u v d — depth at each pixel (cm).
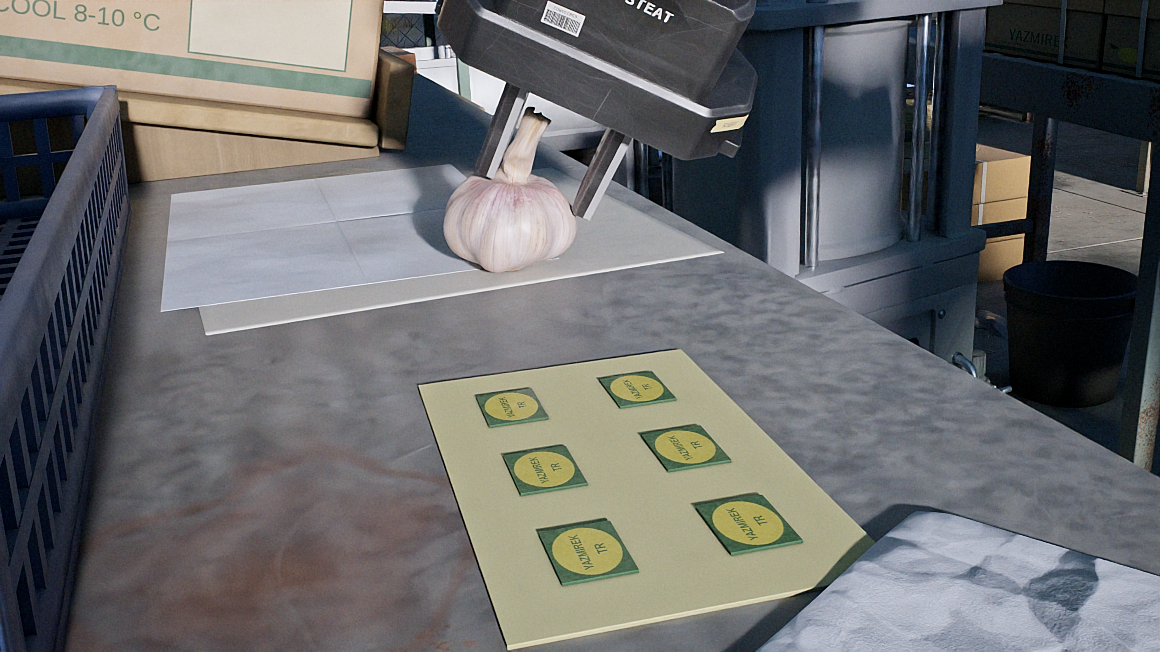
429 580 26.3
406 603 25.4
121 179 61.3
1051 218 365.0
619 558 26.4
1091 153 454.6
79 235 37.6
